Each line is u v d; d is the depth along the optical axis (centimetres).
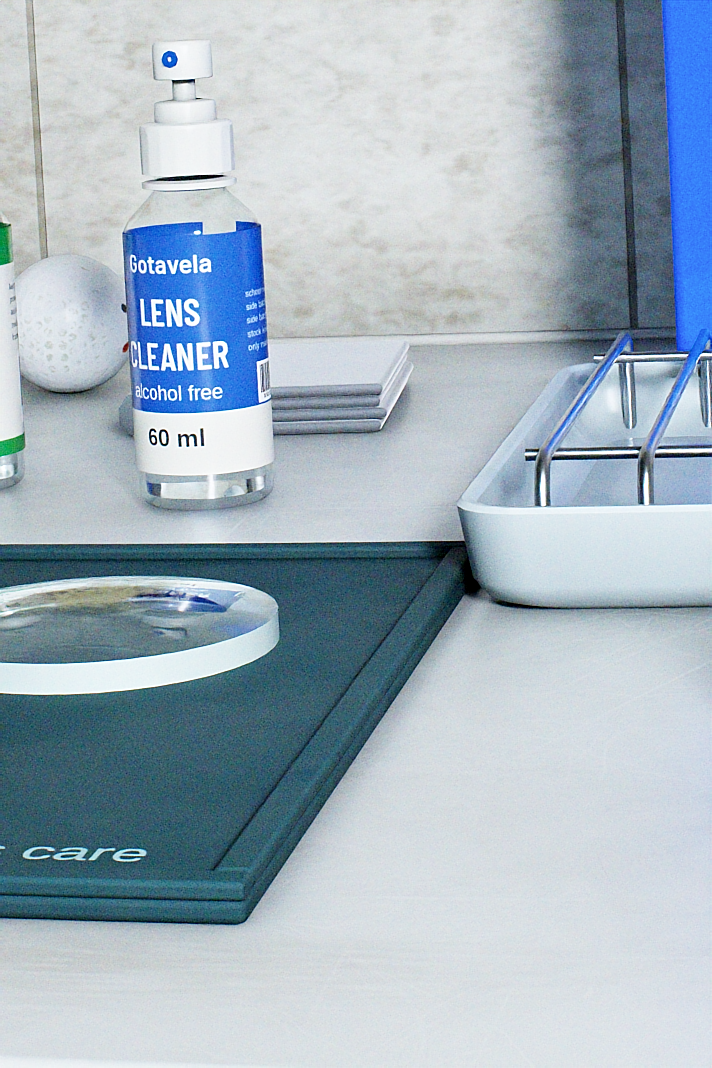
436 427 77.1
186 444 66.7
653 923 36.8
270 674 49.6
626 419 71.9
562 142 92.1
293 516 65.8
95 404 84.2
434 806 42.6
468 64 92.4
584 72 91.7
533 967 35.5
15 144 95.7
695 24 72.8
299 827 41.0
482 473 58.1
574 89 91.8
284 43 93.6
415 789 43.6
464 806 42.6
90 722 47.0
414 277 93.4
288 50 93.6
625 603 54.4
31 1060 33.2
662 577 54.0
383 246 93.5
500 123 92.4
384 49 92.9
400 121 93.0
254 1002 34.7
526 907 37.8
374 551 58.9
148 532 64.7
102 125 95.0
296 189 93.9
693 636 52.3
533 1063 32.3
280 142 93.9
